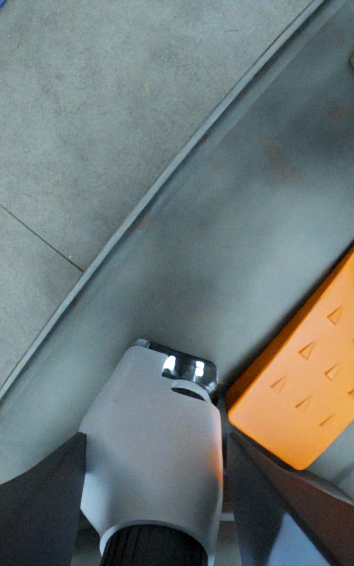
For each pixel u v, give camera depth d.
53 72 0.817
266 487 0.061
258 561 0.061
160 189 0.145
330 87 0.138
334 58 0.134
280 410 0.153
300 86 0.139
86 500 0.088
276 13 0.745
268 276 0.158
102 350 0.173
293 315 0.162
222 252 0.158
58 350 0.175
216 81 0.798
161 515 0.071
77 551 0.117
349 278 0.148
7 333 0.993
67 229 0.909
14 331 0.990
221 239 0.156
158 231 0.158
